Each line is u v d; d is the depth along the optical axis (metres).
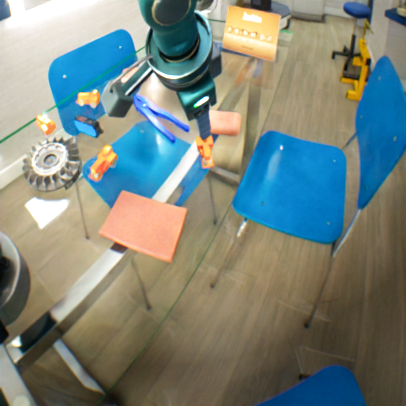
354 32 2.008
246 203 0.671
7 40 1.274
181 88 0.243
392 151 0.355
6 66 1.275
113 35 1.017
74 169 0.483
